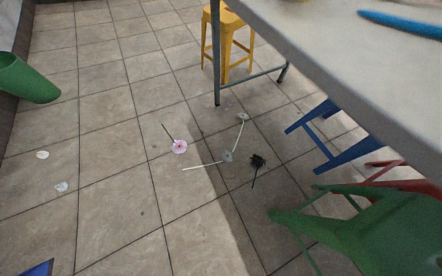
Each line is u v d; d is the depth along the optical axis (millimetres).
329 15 249
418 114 149
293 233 568
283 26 236
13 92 976
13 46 1298
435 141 134
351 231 352
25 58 1335
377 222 349
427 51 195
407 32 217
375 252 324
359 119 171
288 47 221
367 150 566
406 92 163
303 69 212
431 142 133
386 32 220
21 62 944
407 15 238
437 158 133
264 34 256
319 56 197
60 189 785
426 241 336
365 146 568
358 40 213
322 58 195
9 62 1008
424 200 373
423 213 361
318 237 437
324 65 188
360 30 225
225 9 920
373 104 155
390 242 333
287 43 220
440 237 340
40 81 1023
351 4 265
